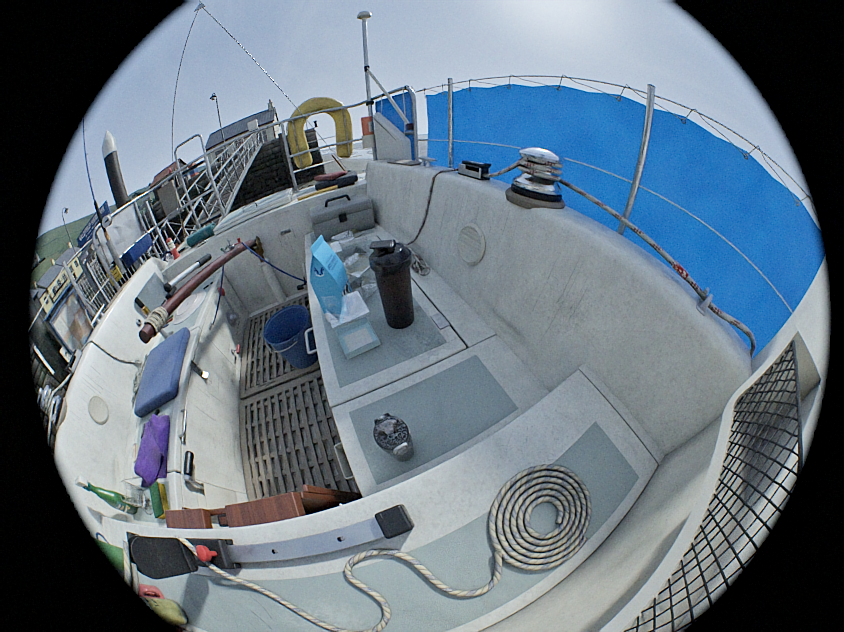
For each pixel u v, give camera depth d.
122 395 0.311
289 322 1.005
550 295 0.449
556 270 0.421
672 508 0.103
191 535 0.121
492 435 0.321
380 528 0.203
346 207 1.040
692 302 0.202
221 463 0.514
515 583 0.150
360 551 0.195
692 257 0.329
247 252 1.094
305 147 1.198
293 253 1.277
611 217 0.525
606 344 0.349
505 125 0.629
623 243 0.321
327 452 0.746
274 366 0.991
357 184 1.223
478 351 0.594
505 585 0.150
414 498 0.257
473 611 0.123
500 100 0.568
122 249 0.453
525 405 0.478
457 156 0.908
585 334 0.389
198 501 0.295
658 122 0.227
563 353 0.445
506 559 0.176
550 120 0.493
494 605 0.127
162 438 0.318
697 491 0.083
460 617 0.117
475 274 0.658
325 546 0.184
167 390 0.412
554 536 0.189
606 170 0.455
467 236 0.636
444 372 0.552
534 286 0.483
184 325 0.705
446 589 0.151
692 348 0.194
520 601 0.125
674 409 0.222
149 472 0.210
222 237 0.940
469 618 0.114
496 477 0.273
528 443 0.304
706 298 0.177
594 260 0.340
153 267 0.683
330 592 0.137
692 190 0.248
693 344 0.193
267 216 1.040
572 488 0.234
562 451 0.286
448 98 0.694
